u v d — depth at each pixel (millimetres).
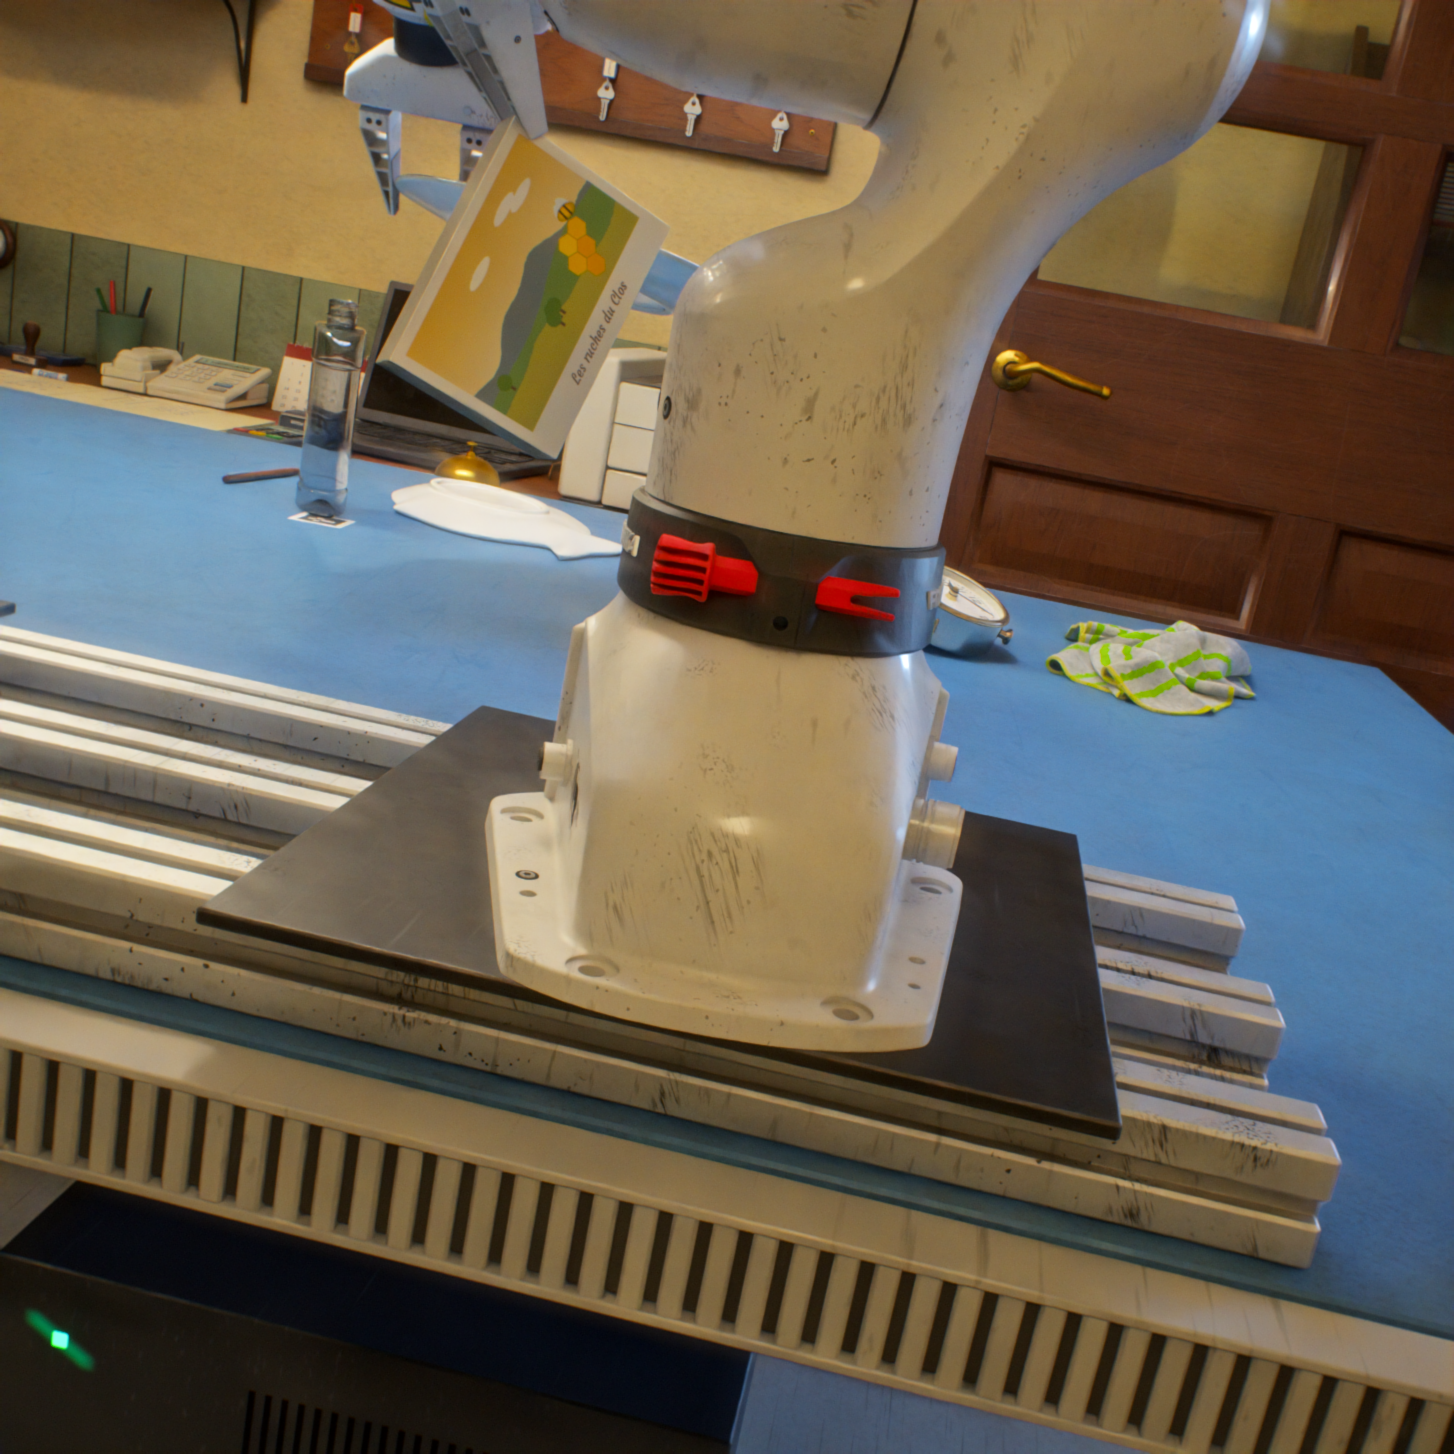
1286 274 2319
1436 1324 499
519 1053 536
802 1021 495
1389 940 849
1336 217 2067
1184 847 945
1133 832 956
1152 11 520
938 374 552
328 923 521
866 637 554
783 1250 495
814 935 511
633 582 573
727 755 519
